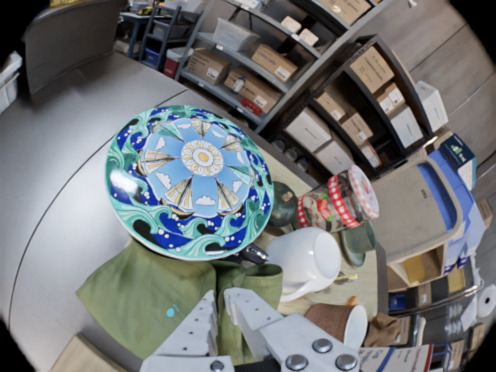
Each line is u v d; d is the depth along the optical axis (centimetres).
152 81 25.4
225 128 16.8
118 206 8.4
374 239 34.1
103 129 16.4
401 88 94.3
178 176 11.2
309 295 23.0
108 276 10.4
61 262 8.2
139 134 11.0
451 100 72.6
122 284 10.9
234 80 123.6
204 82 113.5
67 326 5.3
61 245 8.9
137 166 9.9
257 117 128.3
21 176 6.3
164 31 98.3
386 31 70.4
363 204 17.1
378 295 36.8
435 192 54.2
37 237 6.9
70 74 13.9
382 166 150.2
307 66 118.5
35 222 7.1
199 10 105.7
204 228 10.9
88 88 16.3
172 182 10.8
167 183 10.6
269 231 24.6
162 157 11.1
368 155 139.8
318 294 24.1
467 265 69.9
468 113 60.0
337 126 125.9
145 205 9.3
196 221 10.8
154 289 12.3
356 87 125.1
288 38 112.8
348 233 35.4
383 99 92.0
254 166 16.5
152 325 9.7
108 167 8.8
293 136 152.2
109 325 7.8
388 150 173.1
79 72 15.4
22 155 6.6
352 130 128.6
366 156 141.6
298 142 151.8
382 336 21.7
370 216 17.6
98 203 13.3
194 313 6.6
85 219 11.8
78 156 13.2
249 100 129.1
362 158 139.0
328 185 21.8
